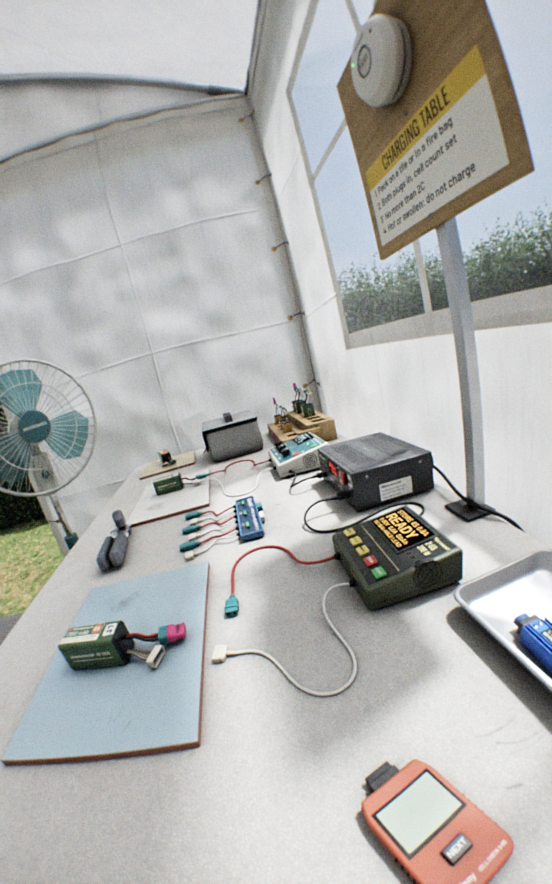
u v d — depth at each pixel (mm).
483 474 471
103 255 1207
